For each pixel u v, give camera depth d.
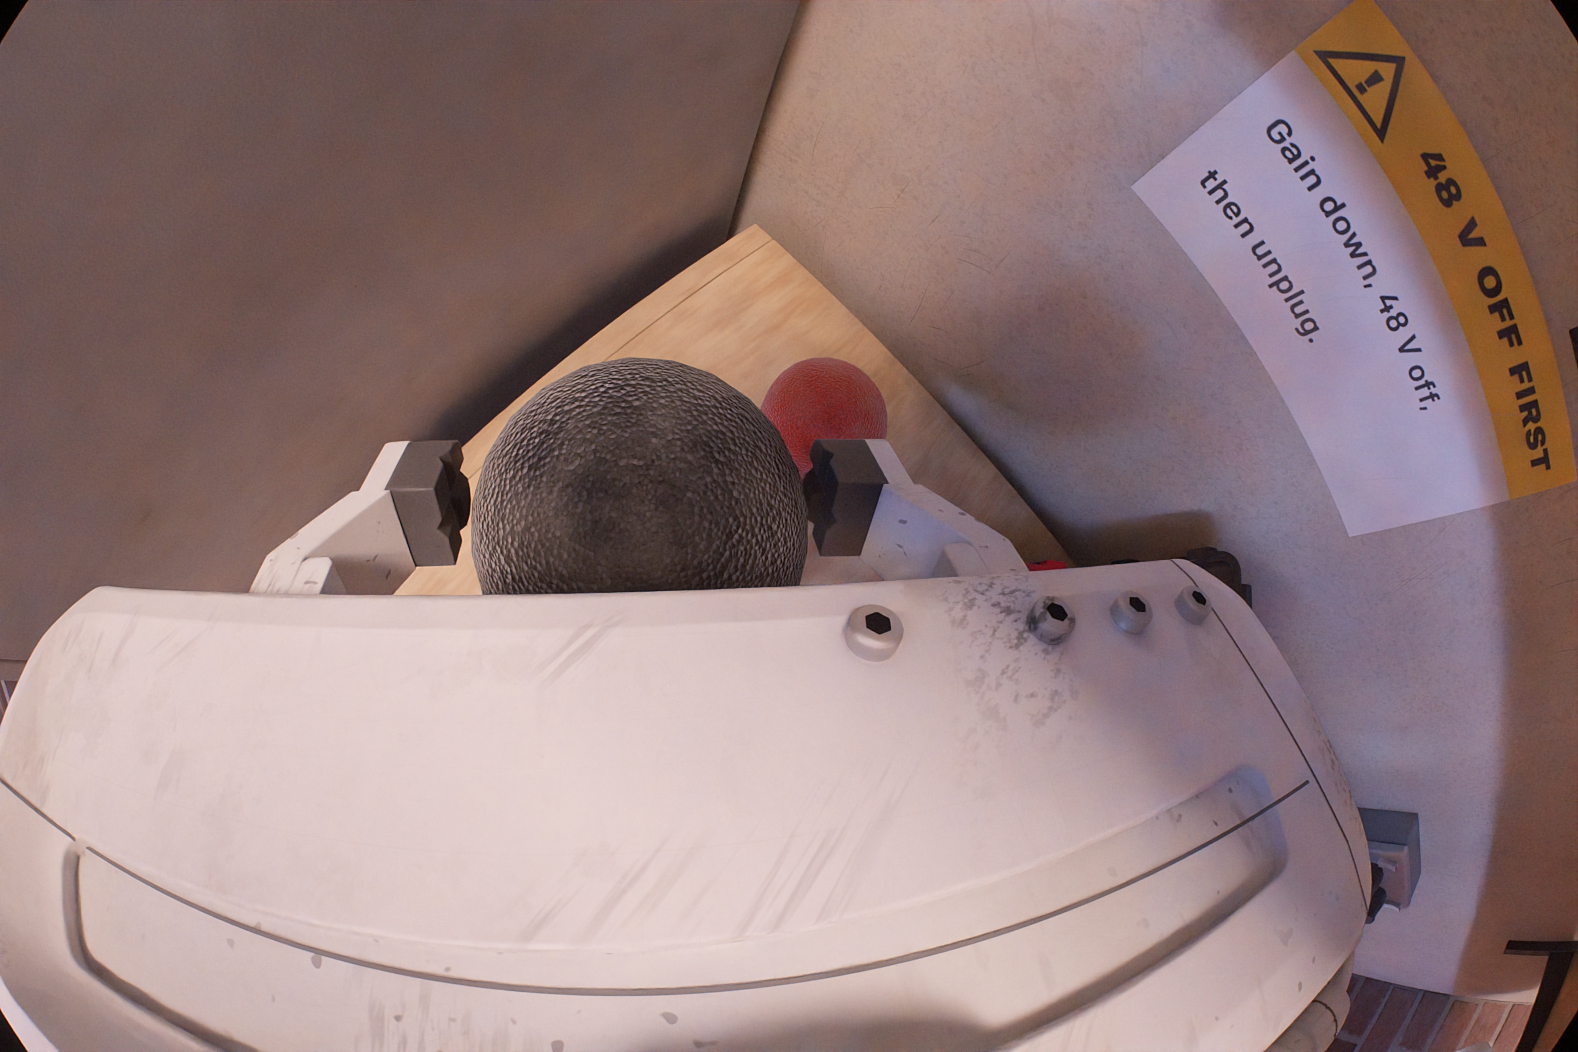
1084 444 0.326
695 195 0.311
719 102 0.240
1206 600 0.071
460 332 0.241
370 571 0.078
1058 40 0.158
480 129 0.149
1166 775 0.052
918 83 0.221
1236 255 0.171
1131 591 0.070
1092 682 0.061
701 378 0.106
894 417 0.364
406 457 0.086
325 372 0.177
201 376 0.116
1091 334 0.266
